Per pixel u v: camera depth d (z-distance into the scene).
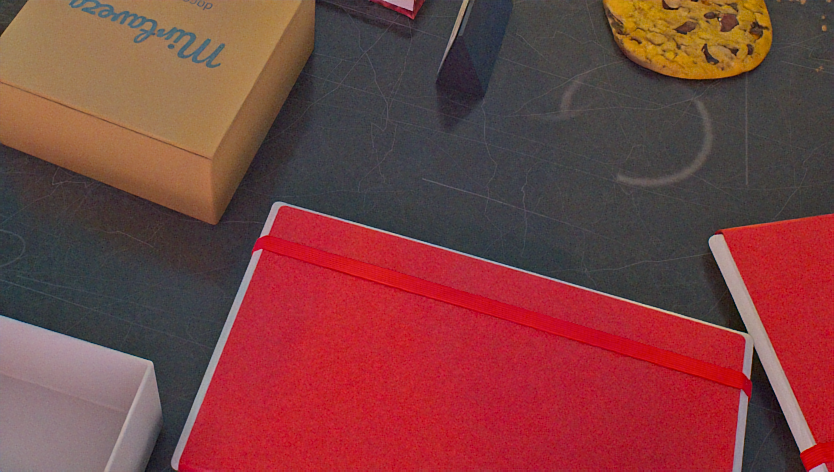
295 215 0.579
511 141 0.625
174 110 0.566
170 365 0.548
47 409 0.533
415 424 0.513
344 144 0.625
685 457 0.503
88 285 0.574
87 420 0.530
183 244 0.588
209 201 0.579
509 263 0.580
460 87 0.645
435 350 0.534
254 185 0.609
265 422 0.514
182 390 0.540
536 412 0.516
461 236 0.590
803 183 0.608
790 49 0.664
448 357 0.532
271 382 0.525
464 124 0.632
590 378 0.525
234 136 0.575
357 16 0.680
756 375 0.543
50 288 0.573
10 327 0.505
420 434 0.510
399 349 0.534
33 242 0.589
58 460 0.518
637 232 0.591
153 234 0.591
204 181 0.568
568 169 0.614
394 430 0.511
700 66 0.646
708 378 0.524
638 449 0.505
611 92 0.645
